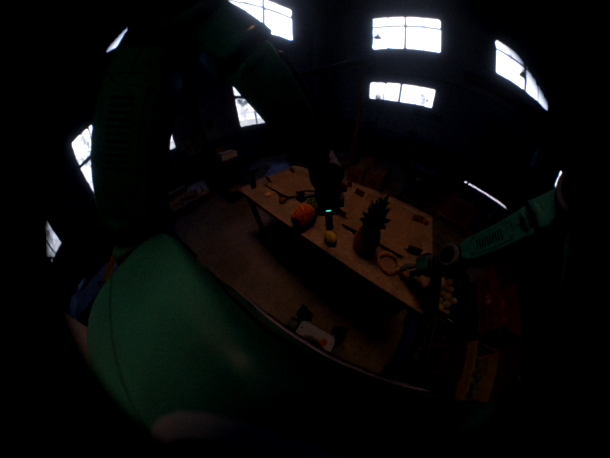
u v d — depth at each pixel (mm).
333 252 551
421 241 540
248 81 94
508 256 88
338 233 632
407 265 396
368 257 523
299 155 196
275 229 1376
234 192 2278
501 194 2490
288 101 123
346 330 804
